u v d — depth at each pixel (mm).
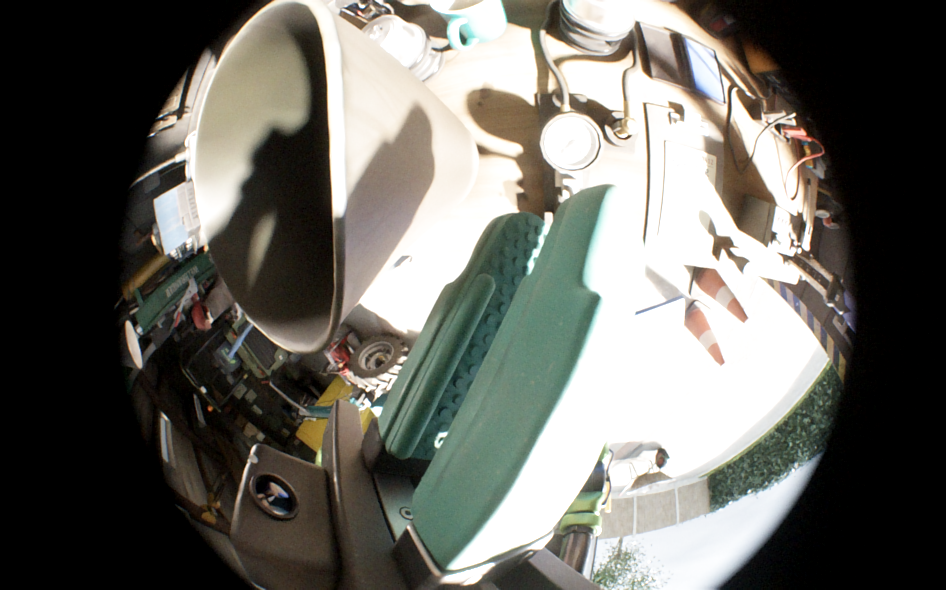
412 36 122
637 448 2251
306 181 188
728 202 184
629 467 2644
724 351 1082
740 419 1508
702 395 1406
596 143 179
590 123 165
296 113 107
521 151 259
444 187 130
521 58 177
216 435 1224
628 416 504
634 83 153
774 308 703
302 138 144
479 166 284
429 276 1394
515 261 54
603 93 179
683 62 91
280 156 135
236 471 993
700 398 1435
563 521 232
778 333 750
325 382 3650
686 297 999
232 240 117
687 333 1099
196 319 421
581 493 279
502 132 249
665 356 359
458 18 106
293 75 59
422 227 129
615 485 3912
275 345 2259
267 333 112
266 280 144
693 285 927
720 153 149
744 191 157
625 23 69
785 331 692
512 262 55
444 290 56
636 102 170
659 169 210
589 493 271
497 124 243
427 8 127
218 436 1252
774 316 726
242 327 1606
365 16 88
